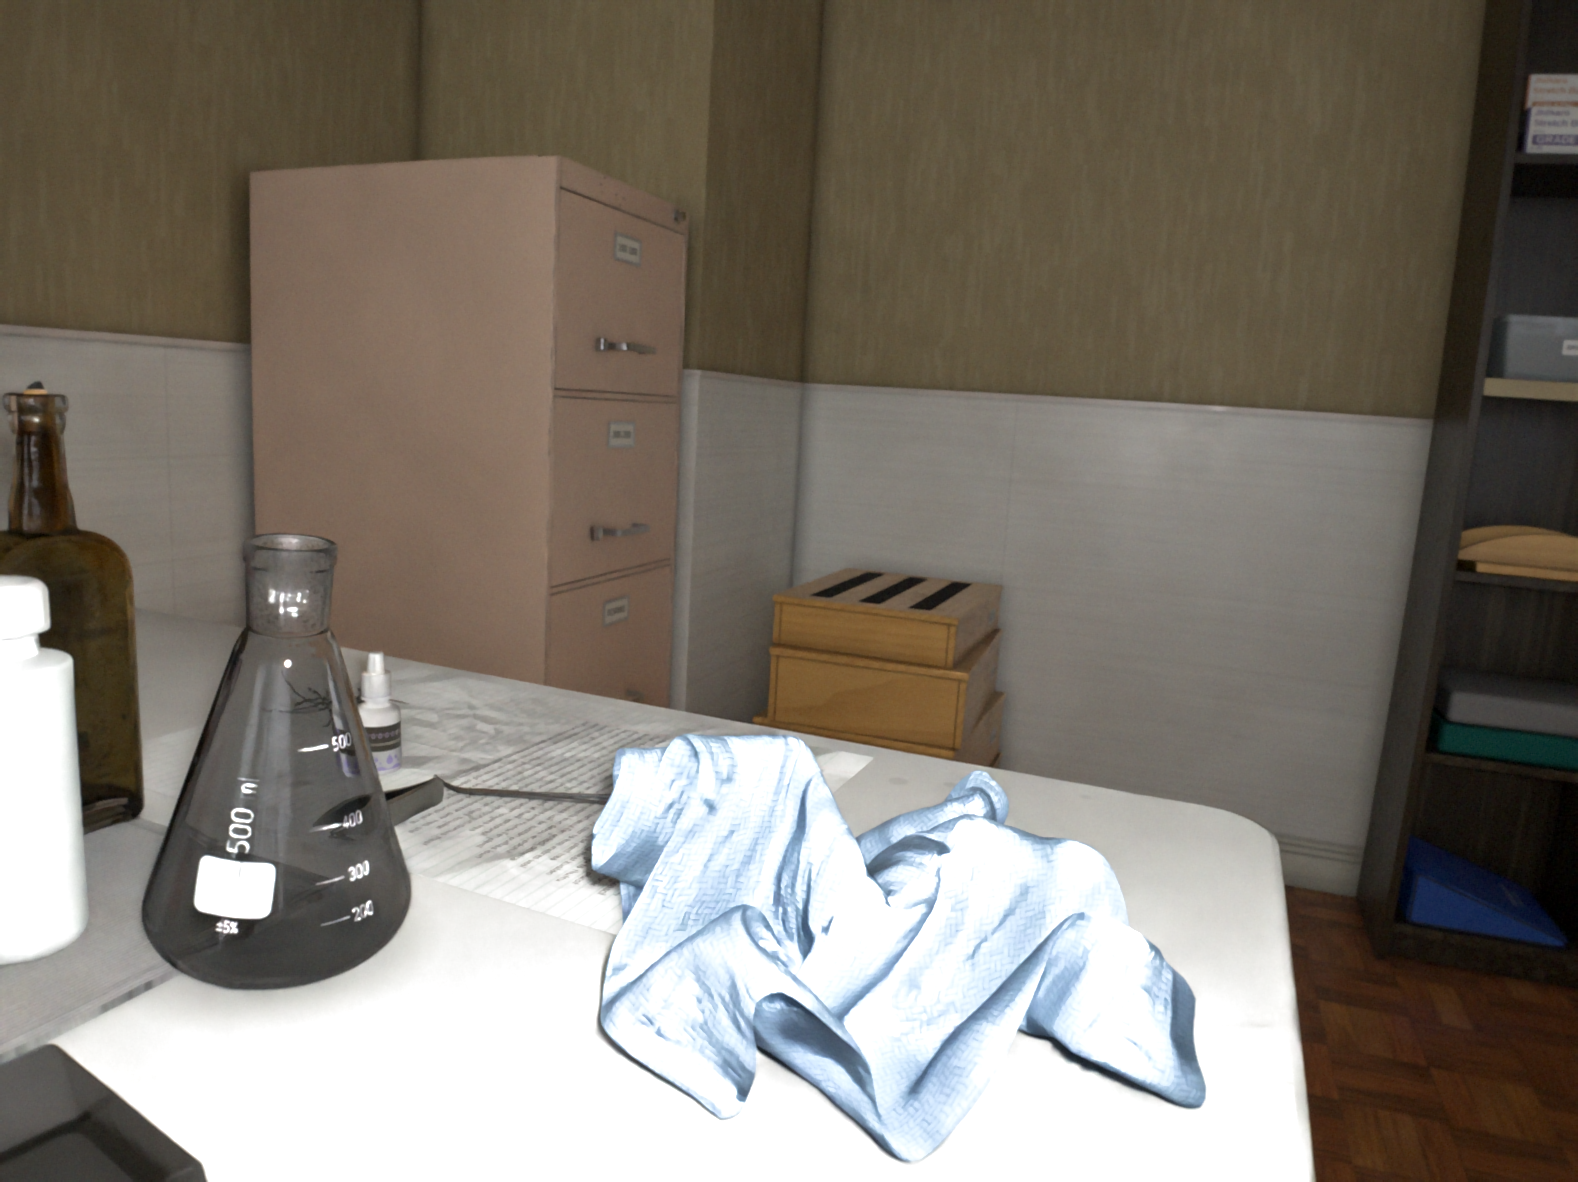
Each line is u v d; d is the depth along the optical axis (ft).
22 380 4.677
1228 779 7.483
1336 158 6.689
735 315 6.906
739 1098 1.088
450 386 5.337
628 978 1.250
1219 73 6.861
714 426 6.742
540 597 5.324
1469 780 6.816
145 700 2.447
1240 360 7.082
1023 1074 1.236
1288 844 7.385
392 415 5.496
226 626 3.240
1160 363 7.270
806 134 7.704
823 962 1.174
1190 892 1.758
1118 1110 1.175
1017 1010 1.115
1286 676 7.243
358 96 6.407
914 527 8.049
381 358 5.470
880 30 7.614
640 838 1.326
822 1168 1.060
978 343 7.700
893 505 8.083
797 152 7.581
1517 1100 4.963
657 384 6.162
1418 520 6.806
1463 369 5.986
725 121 6.423
